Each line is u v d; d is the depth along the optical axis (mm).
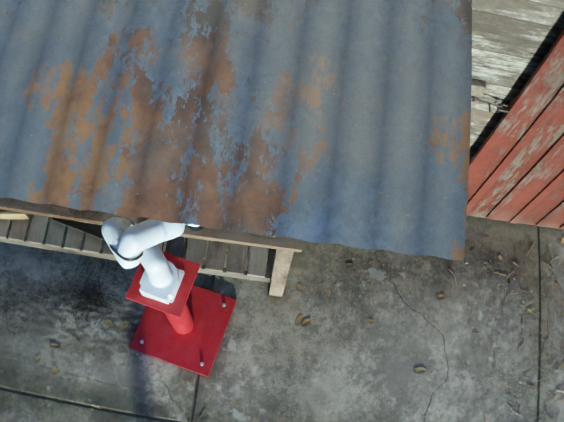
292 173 986
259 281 3132
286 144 1005
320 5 1061
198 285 3104
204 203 972
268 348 2999
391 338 3052
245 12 1064
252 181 981
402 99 1026
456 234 984
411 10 1074
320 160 1007
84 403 2831
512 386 2979
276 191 988
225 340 3002
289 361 2980
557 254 3283
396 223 977
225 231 2317
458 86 1050
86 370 2895
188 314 2736
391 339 3050
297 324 3054
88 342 2951
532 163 2674
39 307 3001
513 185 2899
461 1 1095
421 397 2940
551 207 3068
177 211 973
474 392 2960
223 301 3067
